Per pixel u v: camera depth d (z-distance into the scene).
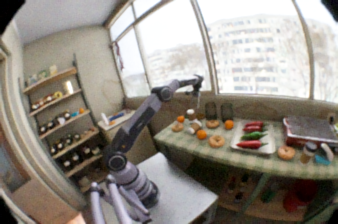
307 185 0.359
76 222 0.633
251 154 0.441
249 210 0.591
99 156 1.347
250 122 0.624
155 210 0.452
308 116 0.403
